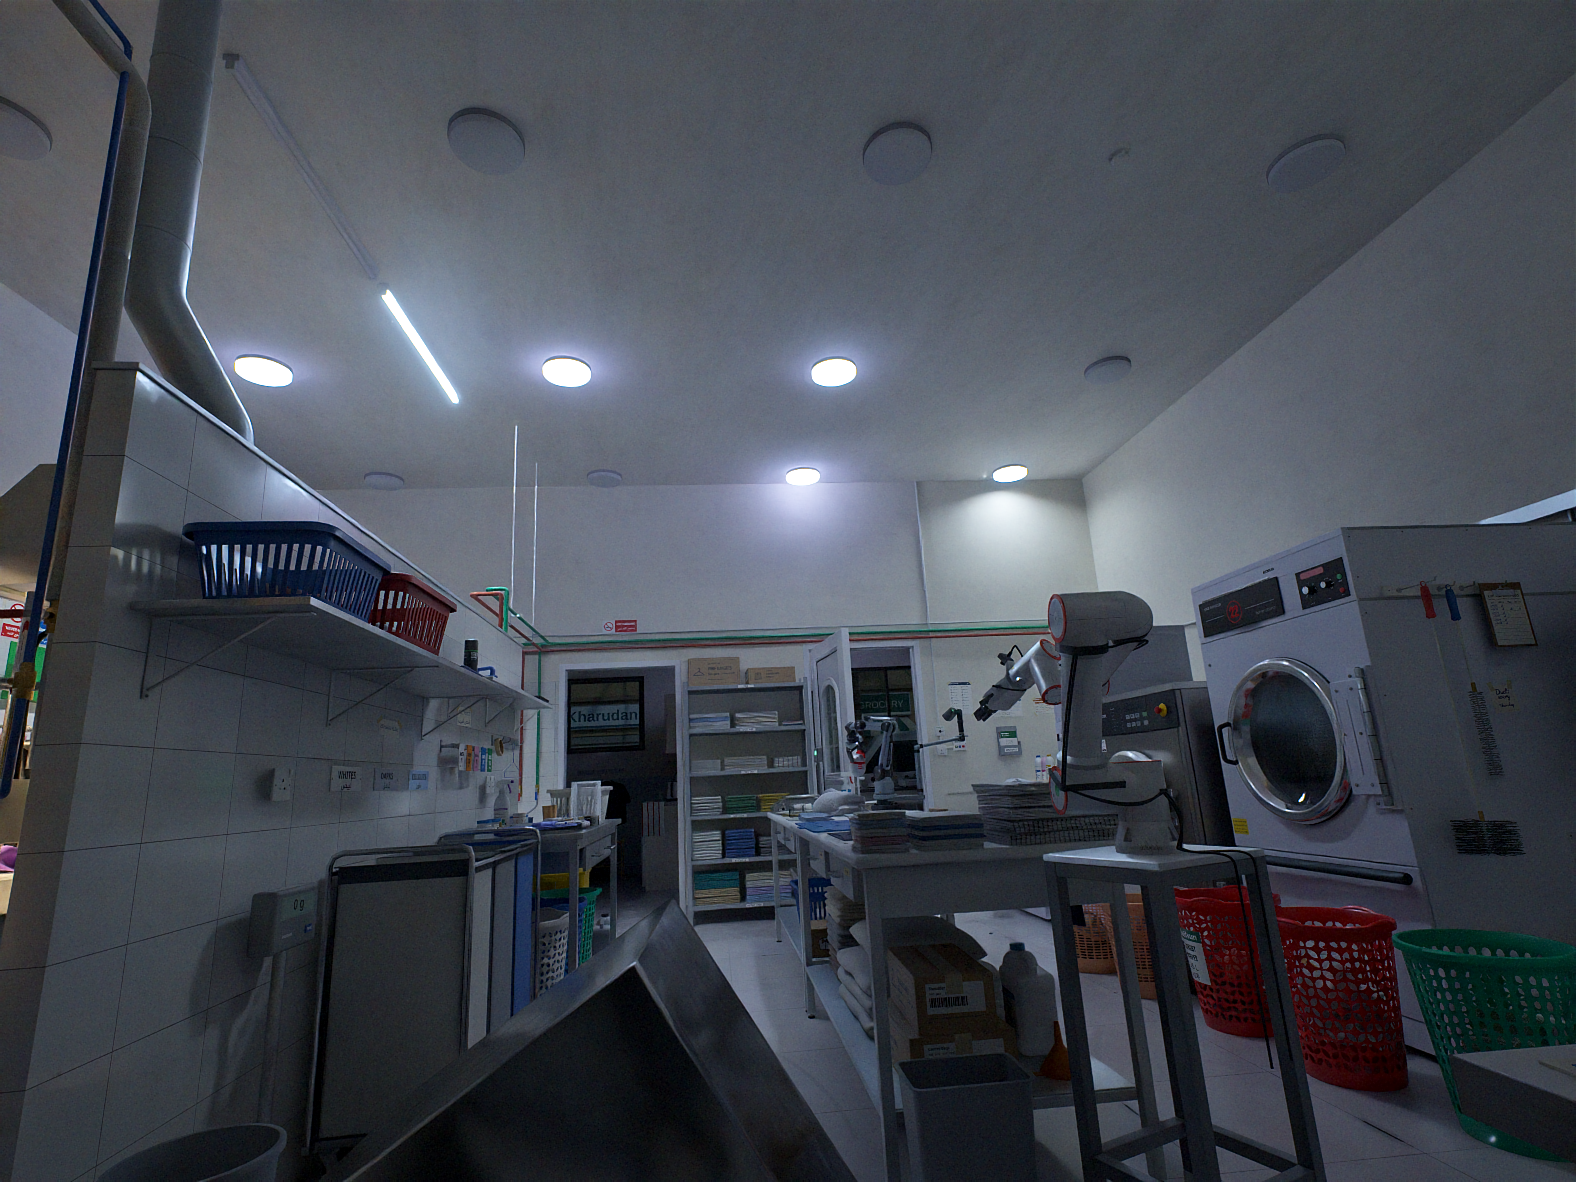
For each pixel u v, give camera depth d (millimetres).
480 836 3514
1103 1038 3077
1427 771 2792
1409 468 4107
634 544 7054
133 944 1631
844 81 3139
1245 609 3512
